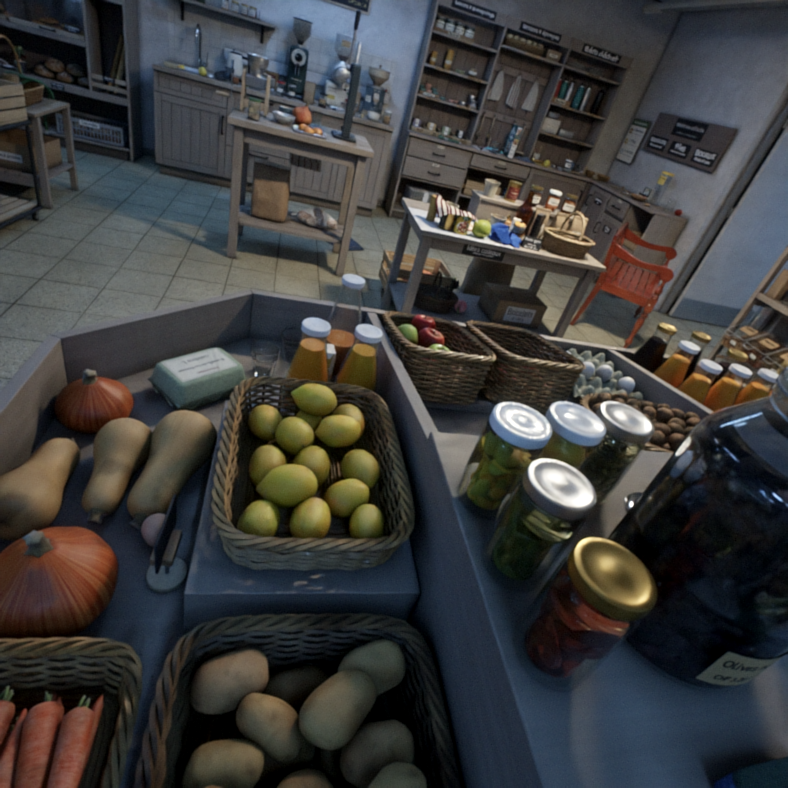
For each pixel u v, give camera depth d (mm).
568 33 4918
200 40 4446
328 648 616
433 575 633
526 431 513
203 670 522
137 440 795
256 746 482
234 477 716
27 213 2995
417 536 708
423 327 1240
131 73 4339
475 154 5083
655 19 4963
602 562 386
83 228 3231
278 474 669
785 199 4309
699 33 4719
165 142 4425
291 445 748
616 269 4156
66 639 537
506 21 4571
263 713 492
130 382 1015
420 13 4635
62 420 841
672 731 419
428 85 4890
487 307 3074
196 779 453
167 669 501
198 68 4553
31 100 3143
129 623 634
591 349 1471
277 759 488
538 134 5210
